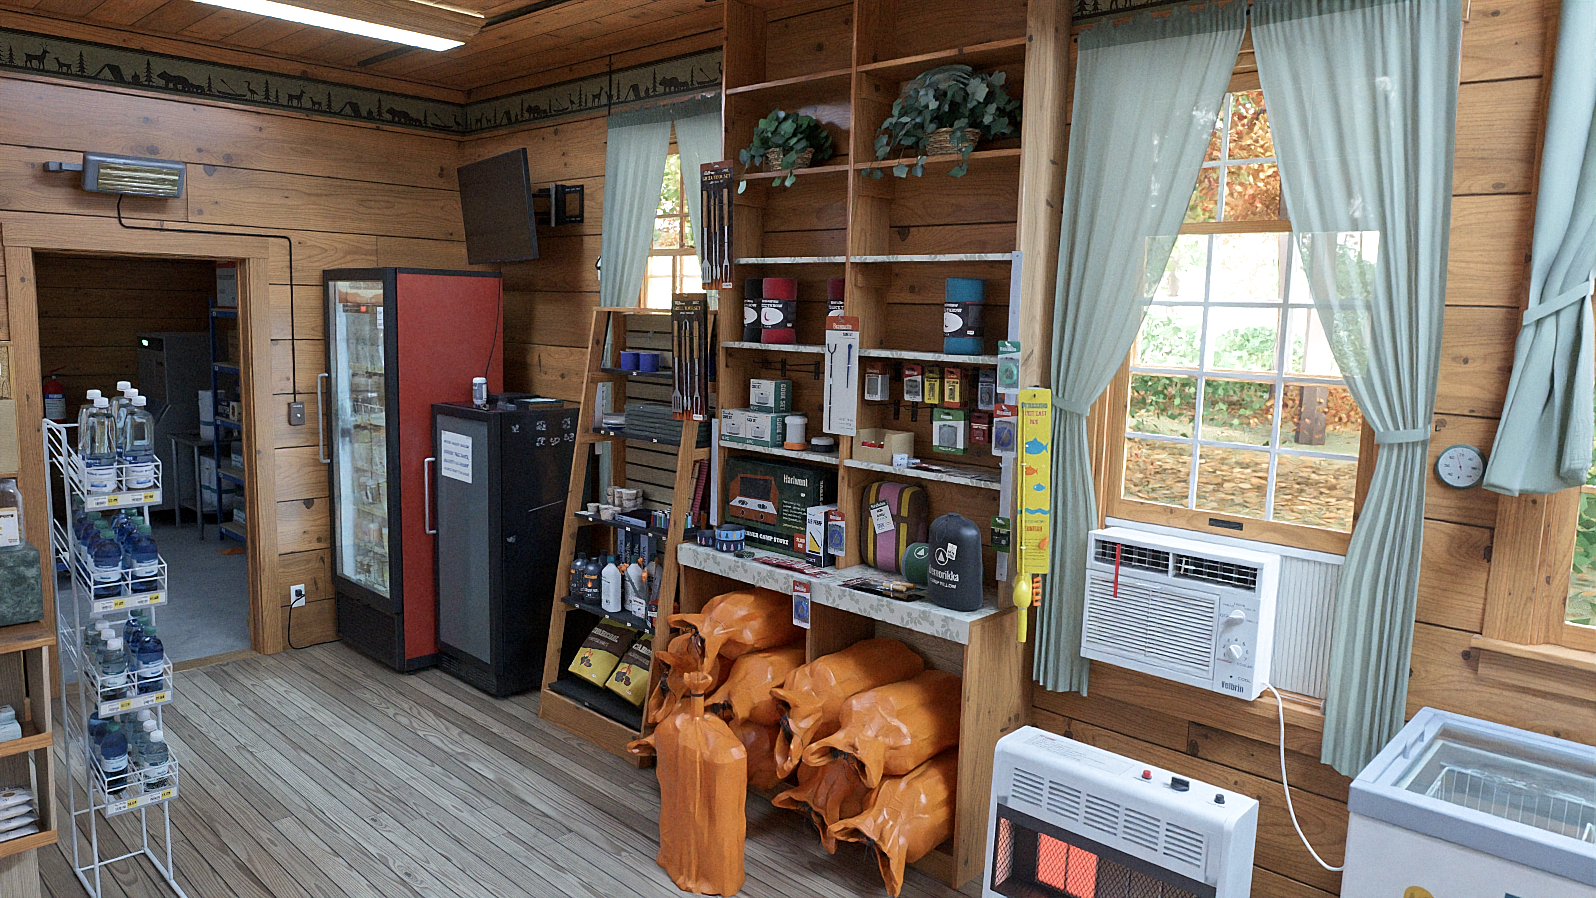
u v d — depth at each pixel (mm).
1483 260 2602
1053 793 2865
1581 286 2352
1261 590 2912
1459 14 2509
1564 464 2353
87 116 4580
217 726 4471
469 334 5197
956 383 3539
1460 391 2658
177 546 7647
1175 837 2620
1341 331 2751
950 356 3457
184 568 7038
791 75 4141
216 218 5013
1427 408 2631
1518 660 2598
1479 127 2585
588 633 5205
